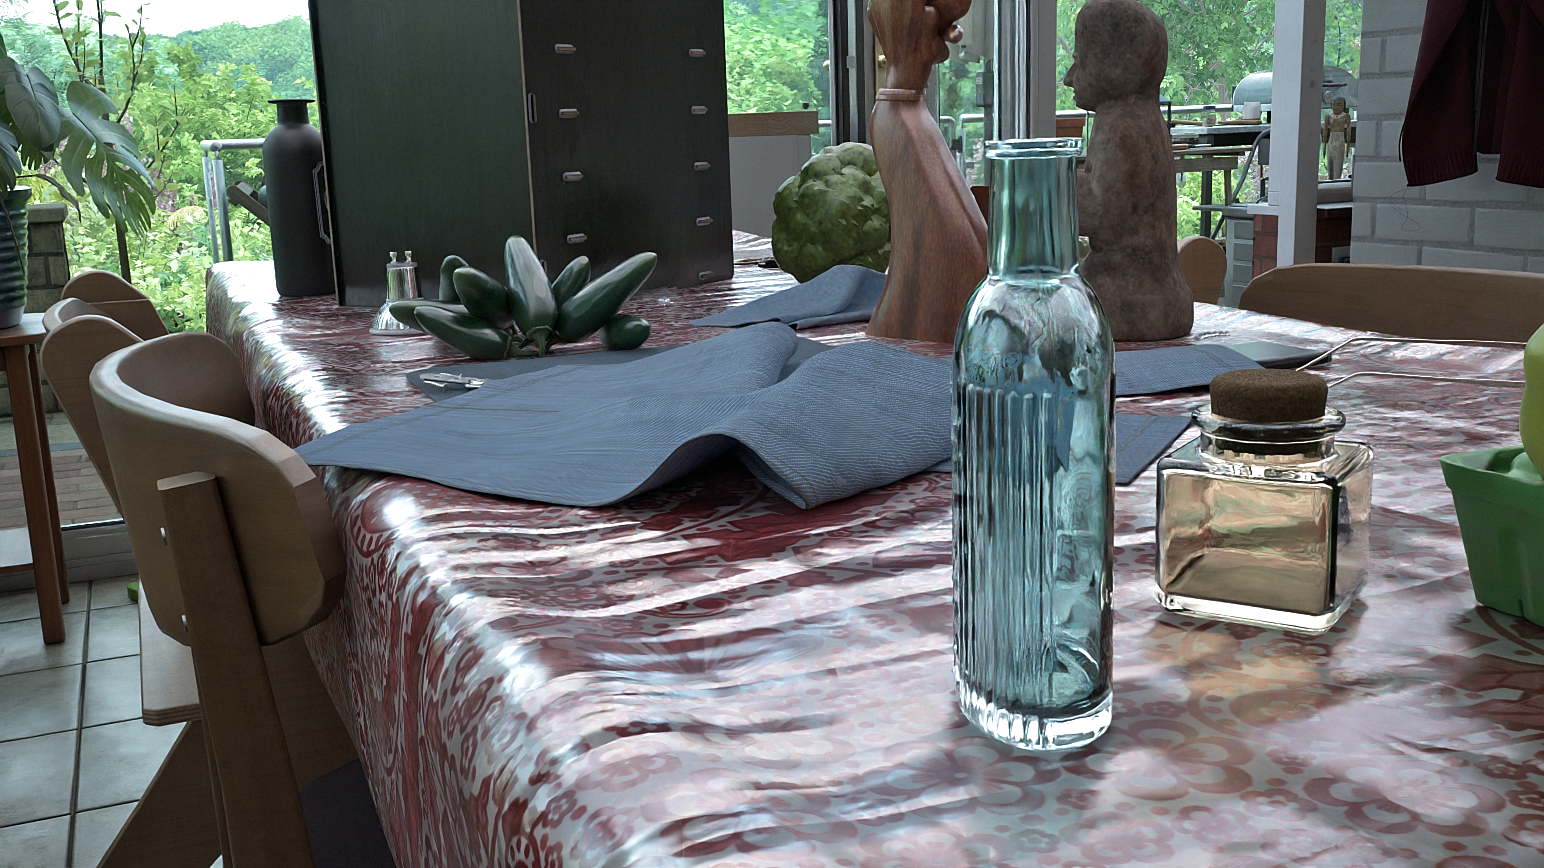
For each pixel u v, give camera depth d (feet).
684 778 1.271
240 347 4.511
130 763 7.487
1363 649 1.588
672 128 5.050
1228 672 1.535
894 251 3.848
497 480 2.374
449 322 3.697
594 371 3.409
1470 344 2.997
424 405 3.158
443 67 4.575
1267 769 1.312
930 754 1.363
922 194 3.757
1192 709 1.445
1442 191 8.785
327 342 4.145
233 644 2.437
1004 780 1.306
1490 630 1.632
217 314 5.703
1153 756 1.344
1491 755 1.327
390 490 2.344
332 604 2.401
